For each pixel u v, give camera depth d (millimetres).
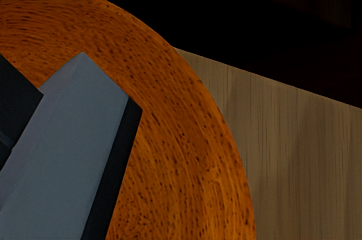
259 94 377
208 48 676
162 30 647
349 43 634
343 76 632
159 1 603
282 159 378
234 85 369
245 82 373
